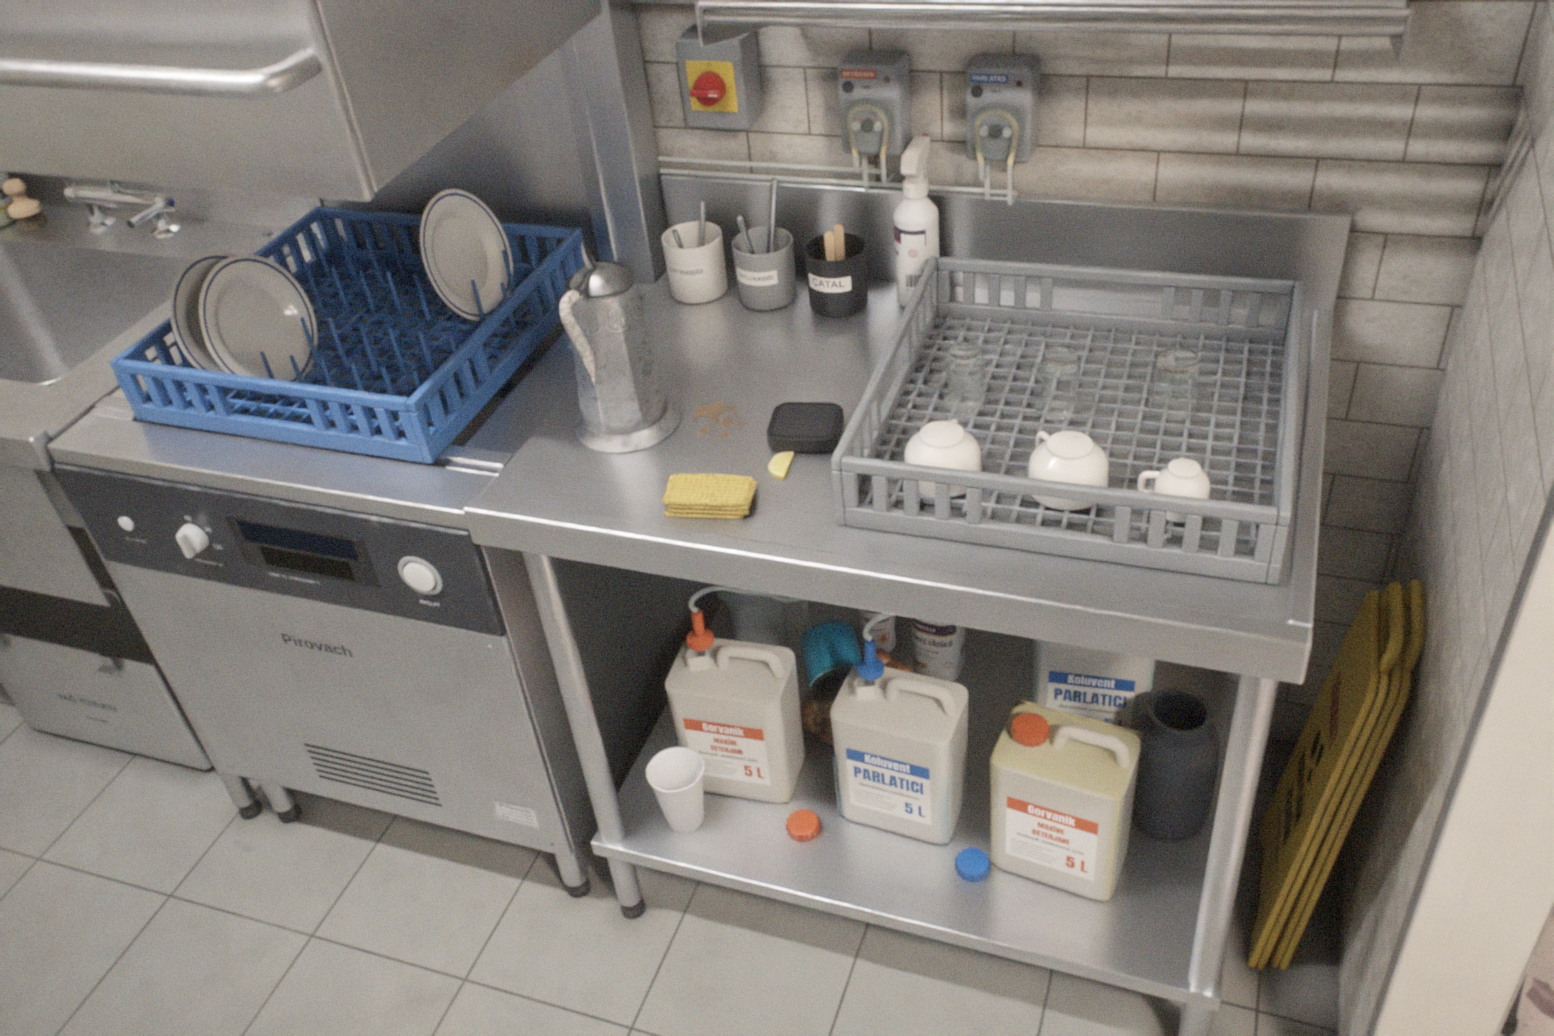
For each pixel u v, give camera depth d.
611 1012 2.079
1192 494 1.480
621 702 2.213
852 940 2.137
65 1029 2.154
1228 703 2.192
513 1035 2.065
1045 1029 1.989
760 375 1.856
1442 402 1.824
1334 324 1.858
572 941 2.186
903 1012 2.032
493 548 1.749
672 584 2.350
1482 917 1.450
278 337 1.931
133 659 2.379
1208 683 2.231
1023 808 1.862
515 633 1.838
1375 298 1.816
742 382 1.846
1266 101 1.704
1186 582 1.444
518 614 1.838
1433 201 1.712
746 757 2.056
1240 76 1.696
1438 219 1.724
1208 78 1.711
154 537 1.937
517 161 2.051
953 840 2.029
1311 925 2.084
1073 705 2.076
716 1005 2.071
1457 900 1.447
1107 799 1.775
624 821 2.118
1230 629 1.363
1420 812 1.532
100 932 2.296
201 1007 2.160
